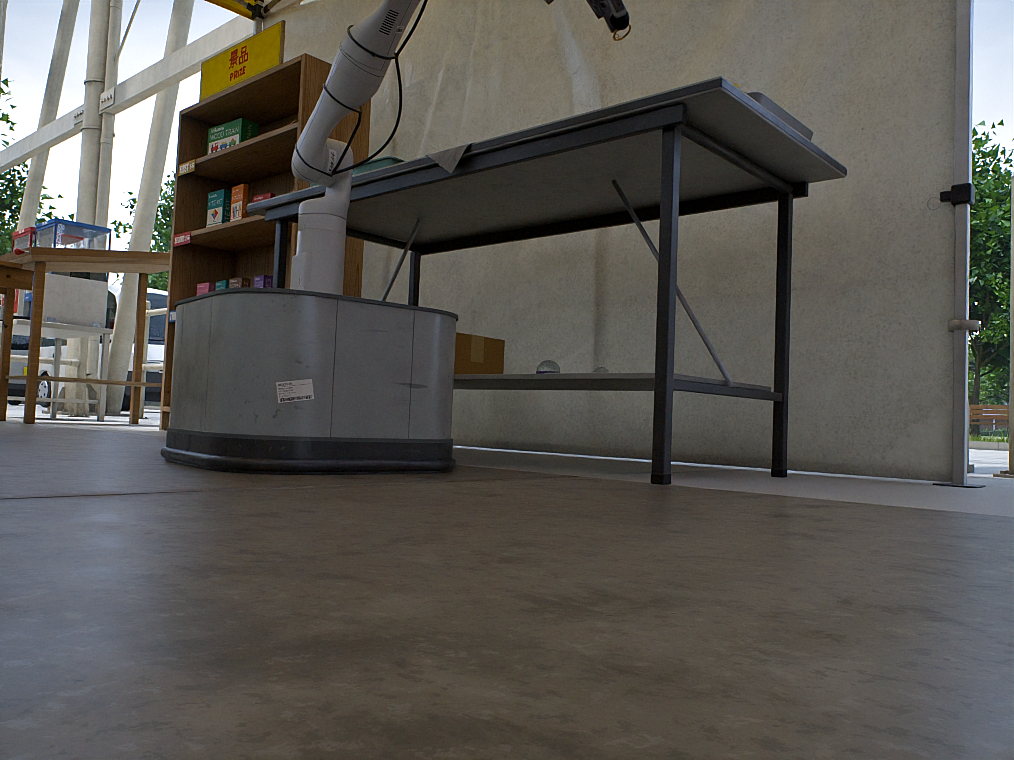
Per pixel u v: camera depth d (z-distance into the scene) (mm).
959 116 1798
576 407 2511
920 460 1839
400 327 1433
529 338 2657
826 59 2068
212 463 1313
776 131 1557
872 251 1945
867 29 2010
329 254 1552
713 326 2213
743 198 1952
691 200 2046
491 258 2794
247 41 3132
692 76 2328
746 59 2216
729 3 2284
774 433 1832
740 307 2172
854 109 2017
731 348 2177
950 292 1828
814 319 2035
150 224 7128
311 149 1529
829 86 2064
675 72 2379
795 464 2036
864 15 2017
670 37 2387
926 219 1864
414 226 2459
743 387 1722
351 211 2309
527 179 1934
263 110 3367
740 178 1858
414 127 3125
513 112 2758
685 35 2359
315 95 2885
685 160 1748
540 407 2608
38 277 3614
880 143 1953
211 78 3304
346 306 1367
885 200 1932
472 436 2794
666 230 1464
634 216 1826
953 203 1791
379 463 1392
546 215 2263
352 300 1372
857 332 1956
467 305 2864
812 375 2026
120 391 6930
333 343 1351
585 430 2477
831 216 2030
